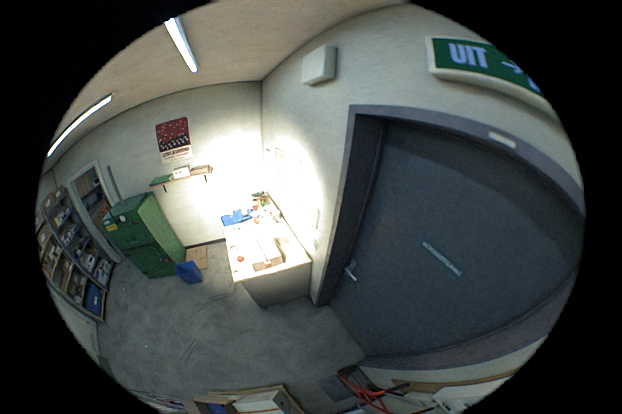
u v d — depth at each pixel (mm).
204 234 2358
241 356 1093
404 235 642
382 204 718
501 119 110
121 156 1020
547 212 105
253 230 1594
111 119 597
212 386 629
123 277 1507
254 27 208
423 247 559
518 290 177
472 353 192
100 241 1294
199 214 2115
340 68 400
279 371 992
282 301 1672
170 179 1452
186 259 2162
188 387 479
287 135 1077
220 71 754
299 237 1482
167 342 956
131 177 1268
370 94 372
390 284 778
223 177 1954
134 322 964
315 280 1426
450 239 444
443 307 470
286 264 1265
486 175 280
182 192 1797
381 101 355
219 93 1209
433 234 508
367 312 1043
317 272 1308
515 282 198
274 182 1788
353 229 909
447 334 419
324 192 847
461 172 354
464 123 193
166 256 1642
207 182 1891
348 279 1198
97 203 2010
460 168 352
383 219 737
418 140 448
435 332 487
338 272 1228
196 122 1334
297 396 707
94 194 2040
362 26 164
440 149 390
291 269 1273
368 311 1028
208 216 2204
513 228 225
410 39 119
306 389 800
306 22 205
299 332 1440
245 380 823
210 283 1875
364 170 658
